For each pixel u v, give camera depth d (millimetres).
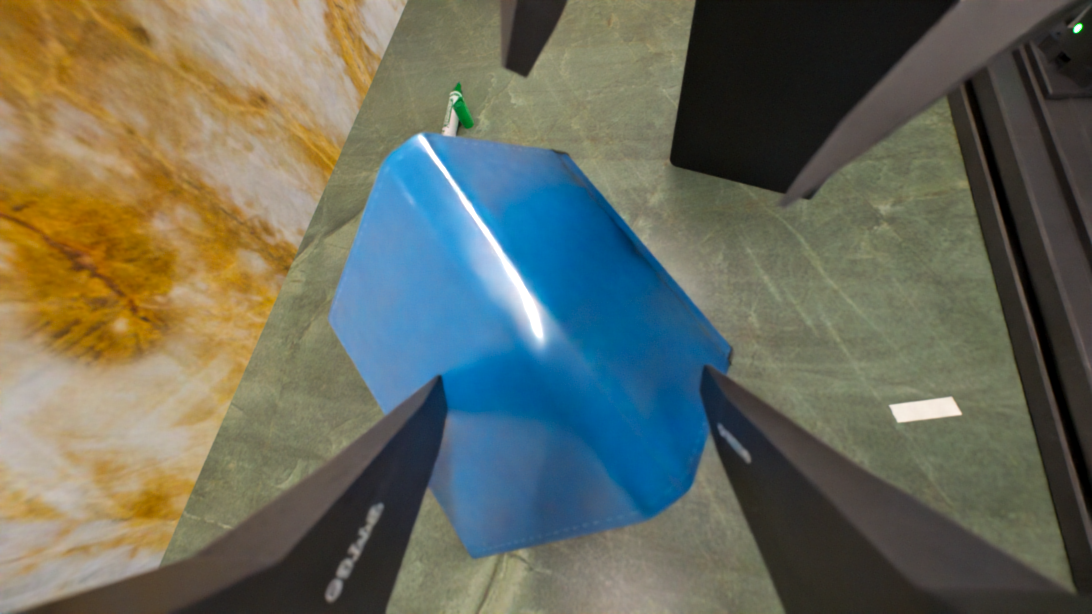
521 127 453
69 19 271
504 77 495
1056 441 227
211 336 381
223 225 383
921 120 335
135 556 336
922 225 302
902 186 317
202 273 368
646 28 464
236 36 379
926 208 306
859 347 281
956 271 284
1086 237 241
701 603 249
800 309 301
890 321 282
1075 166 255
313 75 468
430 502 315
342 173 503
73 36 274
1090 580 205
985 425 247
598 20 491
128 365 320
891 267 296
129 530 331
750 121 296
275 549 57
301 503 65
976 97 313
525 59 101
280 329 427
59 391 282
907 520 51
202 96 355
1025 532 224
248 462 373
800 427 70
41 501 279
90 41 282
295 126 451
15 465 265
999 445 242
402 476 84
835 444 263
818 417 271
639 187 381
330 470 72
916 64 52
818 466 61
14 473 265
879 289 292
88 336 295
